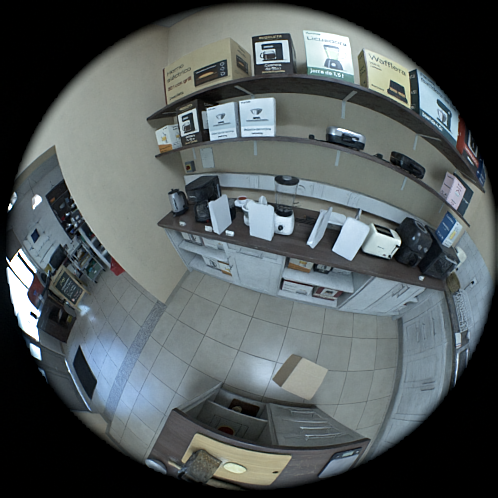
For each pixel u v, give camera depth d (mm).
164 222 1143
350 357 908
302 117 645
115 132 433
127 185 743
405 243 593
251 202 763
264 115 507
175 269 1541
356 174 776
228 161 1090
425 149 278
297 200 1148
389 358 711
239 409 567
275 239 904
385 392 407
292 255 820
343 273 1094
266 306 1464
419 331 524
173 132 721
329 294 1203
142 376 755
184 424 178
